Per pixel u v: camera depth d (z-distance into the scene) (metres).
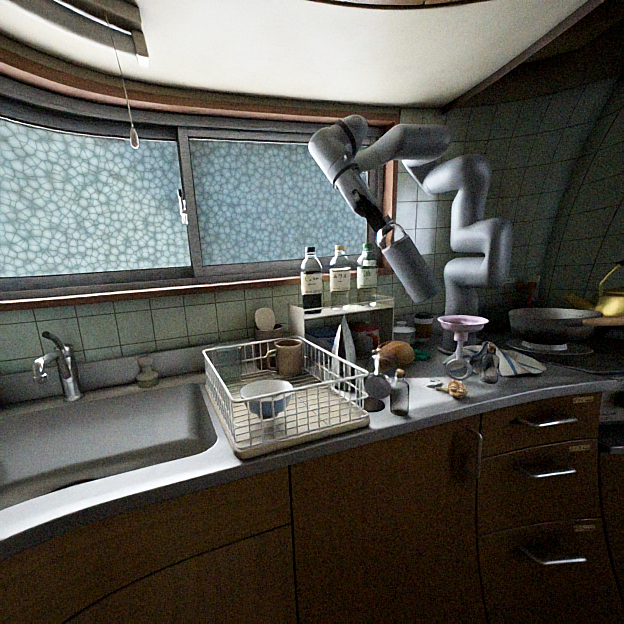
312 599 0.743
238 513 0.636
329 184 1.214
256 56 0.813
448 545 0.859
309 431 0.659
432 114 1.210
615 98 1.411
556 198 1.479
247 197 1.127
